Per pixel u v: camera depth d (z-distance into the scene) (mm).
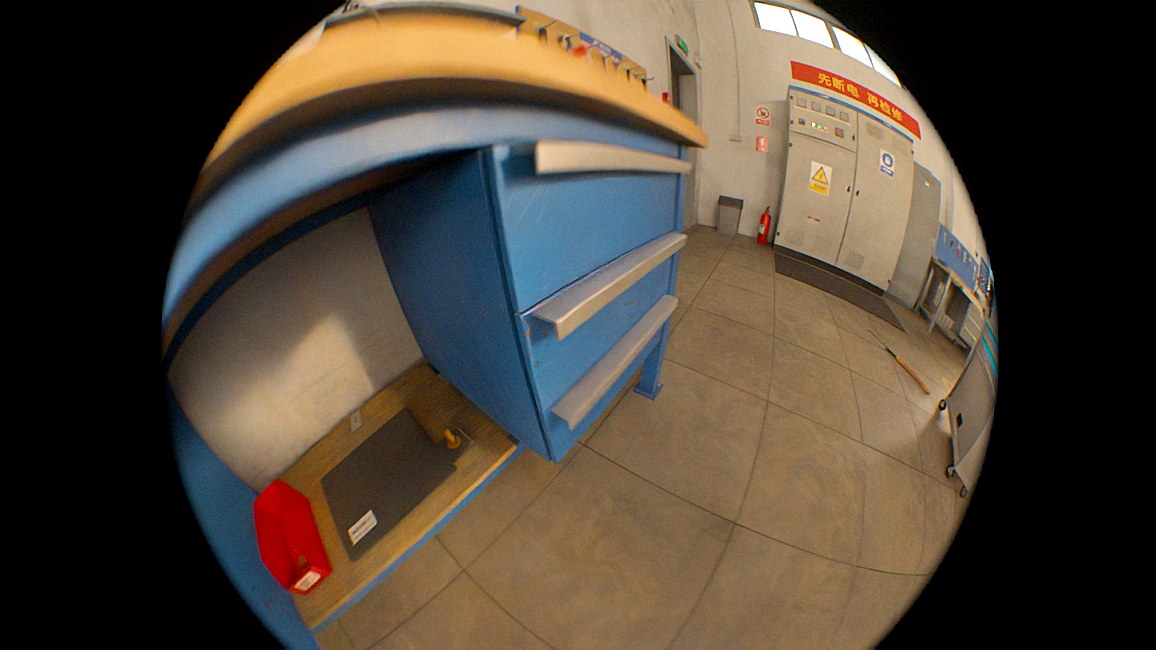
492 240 211
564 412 360
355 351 610
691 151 2320
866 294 1560
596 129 223
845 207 1439
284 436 421
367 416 601
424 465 480
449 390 685
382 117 80
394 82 58
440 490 452
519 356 298
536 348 290
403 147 103
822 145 1245
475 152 161
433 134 113
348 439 530
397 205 308
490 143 153
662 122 243
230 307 221
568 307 267
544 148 153
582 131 210
